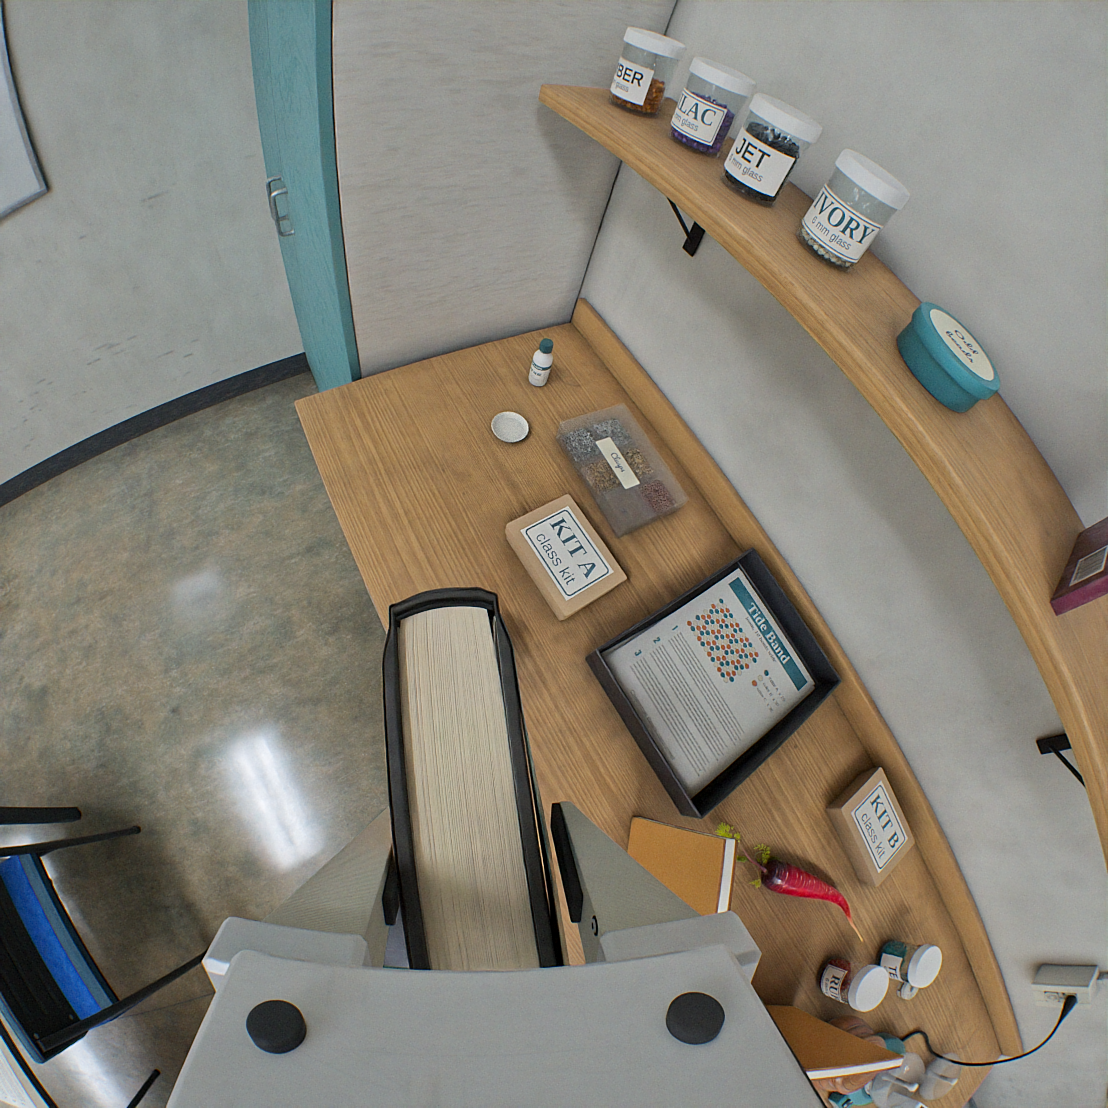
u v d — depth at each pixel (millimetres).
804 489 613
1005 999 404
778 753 614
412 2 313
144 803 1028
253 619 1343
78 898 823
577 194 652
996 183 262
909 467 467
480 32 374
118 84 590
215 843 1043
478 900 82
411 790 90
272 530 1476
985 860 474
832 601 635
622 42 444
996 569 253
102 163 725
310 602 1408
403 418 723
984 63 203
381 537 633
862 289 344
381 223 540
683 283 647
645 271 700
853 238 315
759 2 334
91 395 1233
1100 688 220
